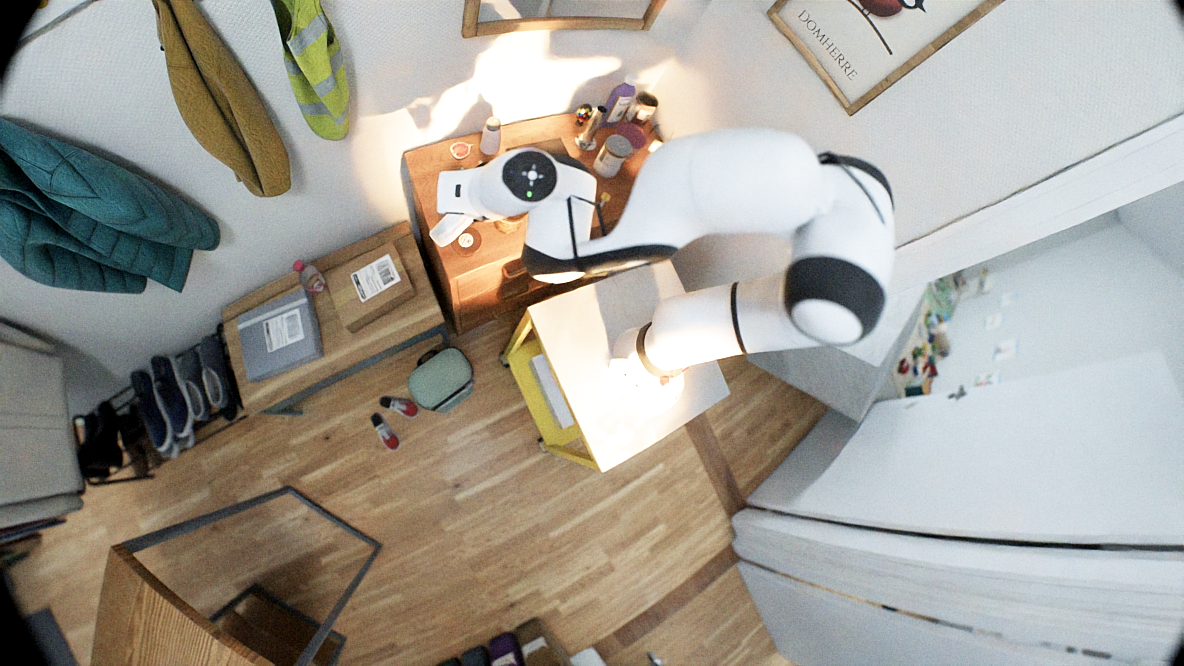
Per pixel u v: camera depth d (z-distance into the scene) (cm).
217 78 27.8
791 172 27.0
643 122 109.8
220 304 81.5
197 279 65.3
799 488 166.1
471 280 92.1
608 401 89.2
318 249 97.5
